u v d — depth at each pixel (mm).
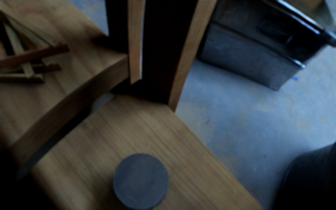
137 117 350
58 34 327
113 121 334
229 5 430
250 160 671
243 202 395
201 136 625
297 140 765
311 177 563
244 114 695
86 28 353
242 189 398
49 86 312
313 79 892
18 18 232
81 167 304
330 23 459
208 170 381
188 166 369
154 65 298
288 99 790
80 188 298
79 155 305
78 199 295
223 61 662
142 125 351
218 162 390
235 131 670
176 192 354
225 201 382
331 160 504
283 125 751
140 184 239
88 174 306
